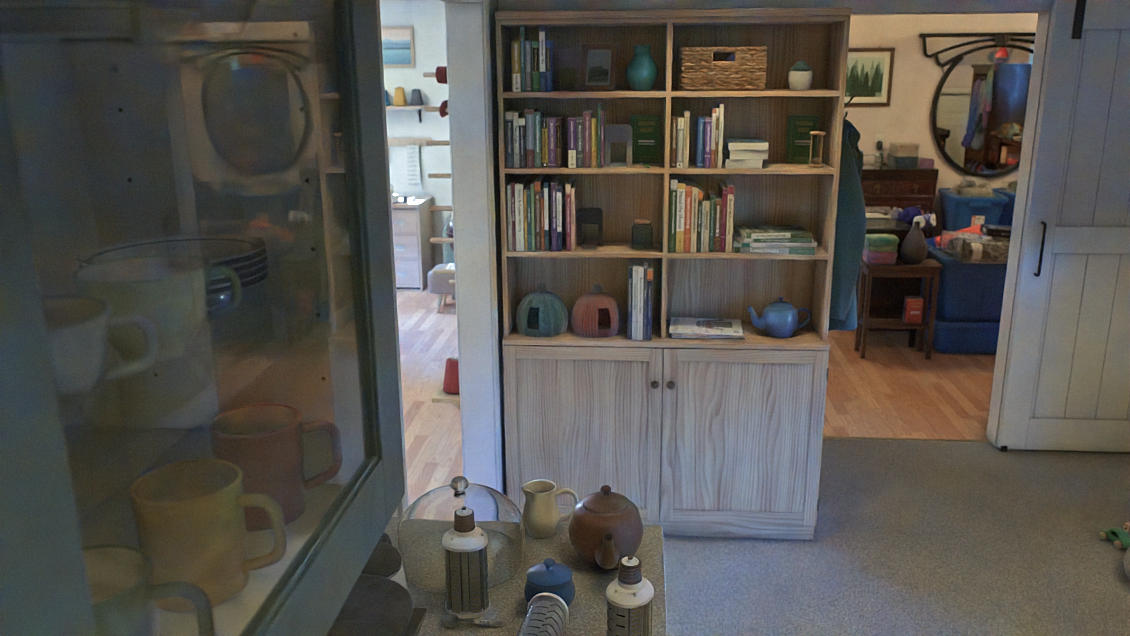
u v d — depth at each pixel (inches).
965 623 121.45
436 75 133.35
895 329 238.35
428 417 194.13
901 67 290.47
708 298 144.38
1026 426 173.43
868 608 124.96
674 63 135.42
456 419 192.92
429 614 61.58
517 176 141.74
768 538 143.55
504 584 65.07
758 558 137.80
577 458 141.13
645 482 141.27
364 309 31.85
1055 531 145.06
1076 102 158.02
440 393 148.88
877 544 141.55
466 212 129.91
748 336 137.56
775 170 128.92
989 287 228.02
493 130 133.55
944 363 226.41
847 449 176.44
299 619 25.44
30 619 14.09
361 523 31.07
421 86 304.24
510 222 134.90
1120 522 147.73
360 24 30.13
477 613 61.17
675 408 137.43
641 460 140.36
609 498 66.60
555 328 137.97
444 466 170.31
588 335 137.51
